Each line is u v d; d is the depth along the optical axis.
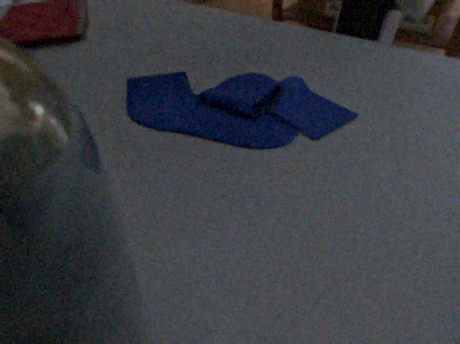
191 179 0.321
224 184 0.314
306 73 0.479
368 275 0.240
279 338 0.210
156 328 0.217
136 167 0.336
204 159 0.343
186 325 0.218
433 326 0.212
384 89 0.438
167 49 0.558
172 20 0.666
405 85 0.444
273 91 0.389
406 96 0.423
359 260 0.250
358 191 0.303
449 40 1.856
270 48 0.549
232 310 0.224
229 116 0.396
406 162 0.330
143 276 0.245
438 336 0.208
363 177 0.316
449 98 0.417
